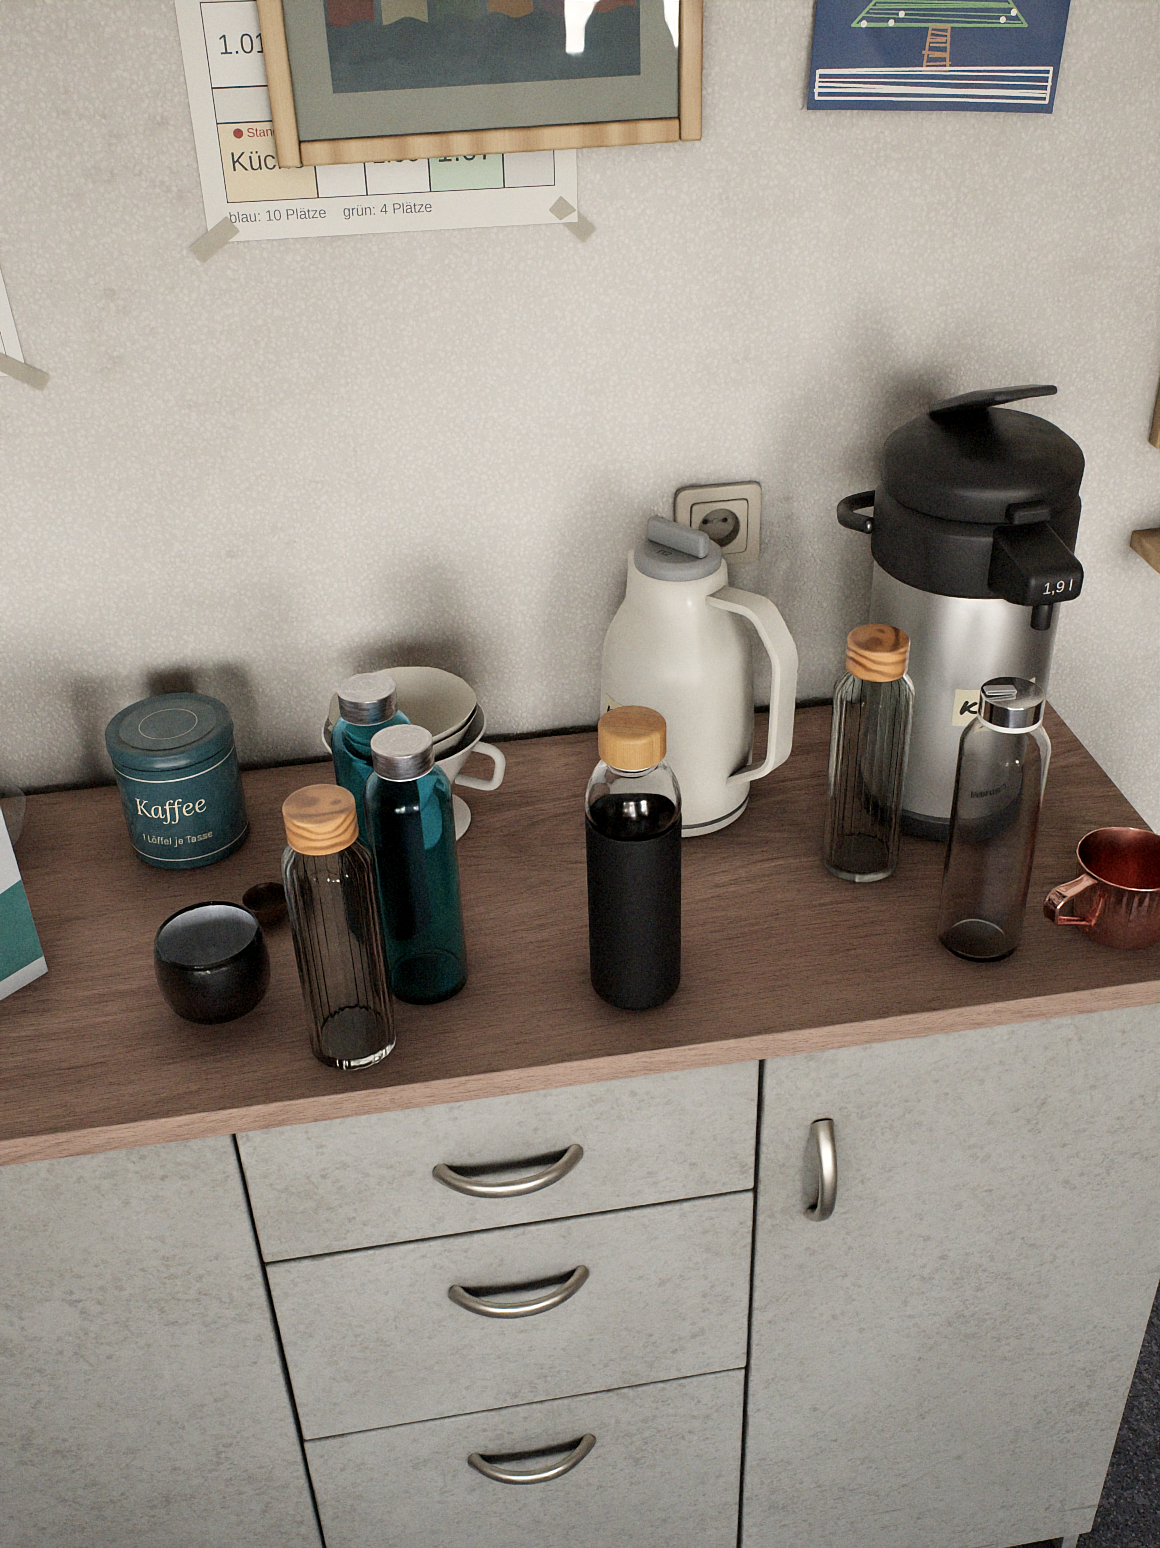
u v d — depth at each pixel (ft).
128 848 4.535
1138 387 4.725
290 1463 4.465
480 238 4.159
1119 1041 4.066
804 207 4.257
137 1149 3.699
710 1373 4.575
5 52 3.735
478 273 4.209
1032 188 4.334
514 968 4.043
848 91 4.085
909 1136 4.134
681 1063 3.811
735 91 4.062
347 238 4.102
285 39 3.777
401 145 3.949
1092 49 4.154
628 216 4.192
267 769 4.866
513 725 5.016
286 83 3.826
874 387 4.582
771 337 4.445
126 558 4.487
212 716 4.385
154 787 4.273
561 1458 4.672
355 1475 4.548
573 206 4.148
